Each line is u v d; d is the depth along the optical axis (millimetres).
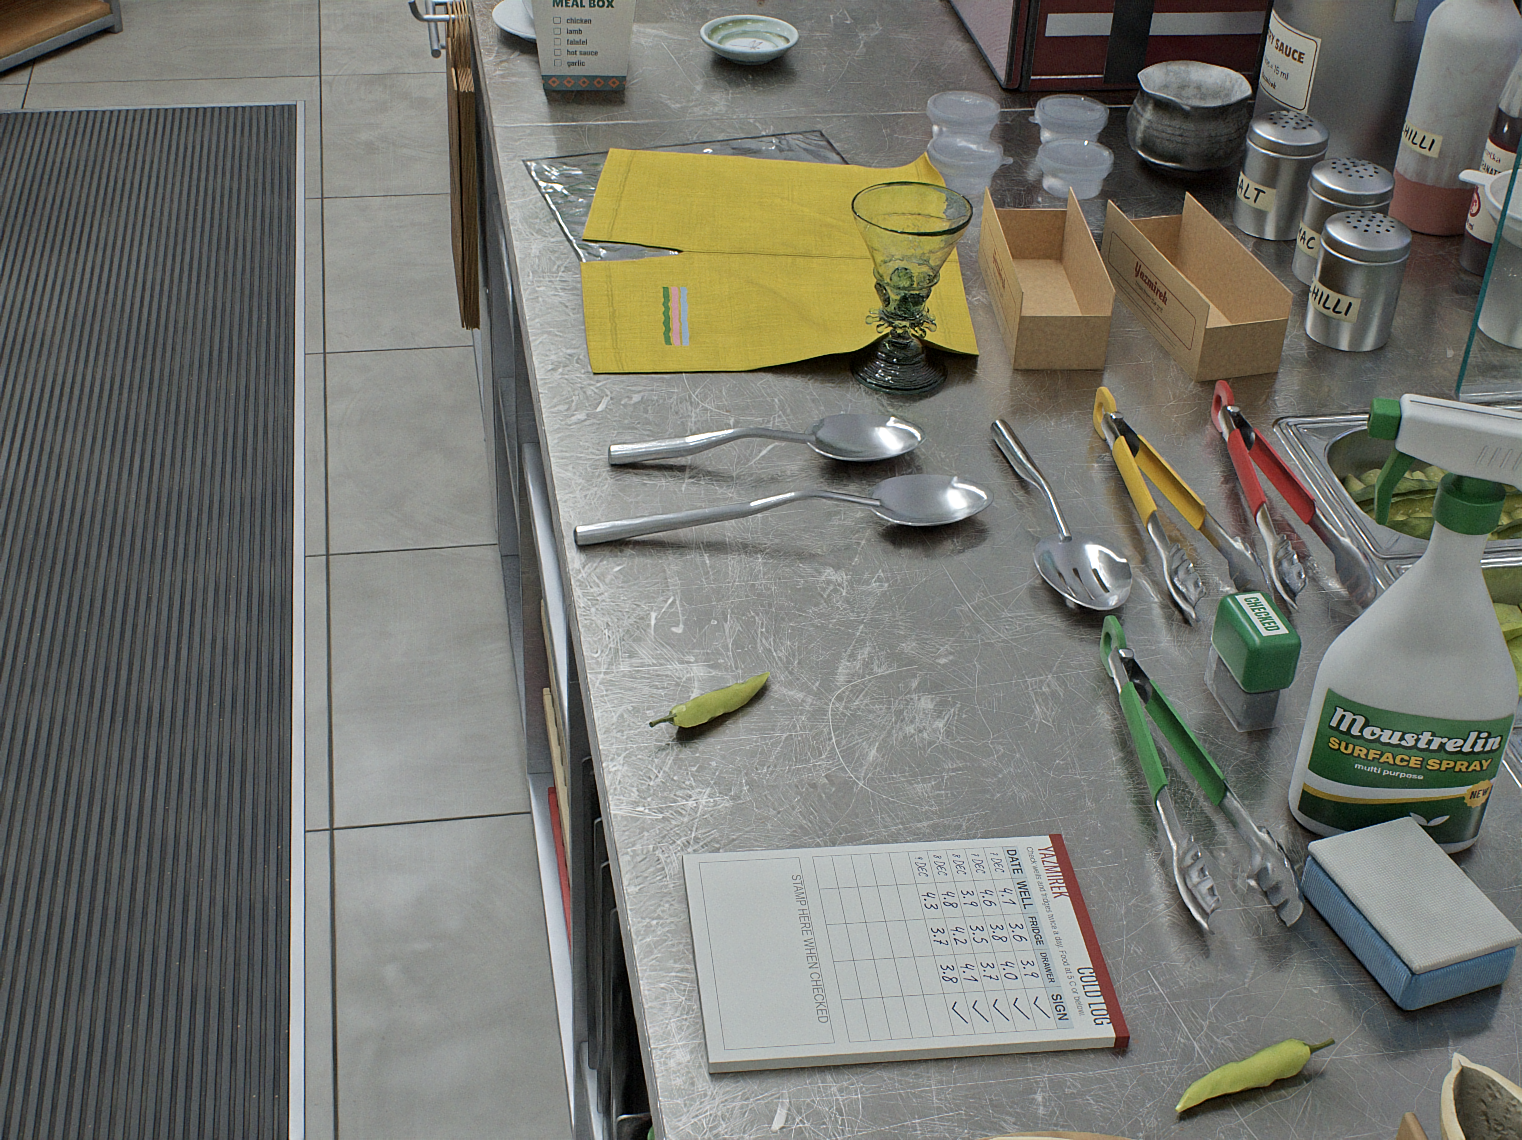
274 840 2474
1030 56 2029
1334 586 1406
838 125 1977
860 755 1247
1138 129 1894
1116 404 1586
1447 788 1163
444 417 3245
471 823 2511
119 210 3767
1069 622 1361
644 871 1160
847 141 1949
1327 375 1634
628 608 1354
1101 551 1409
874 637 1340
